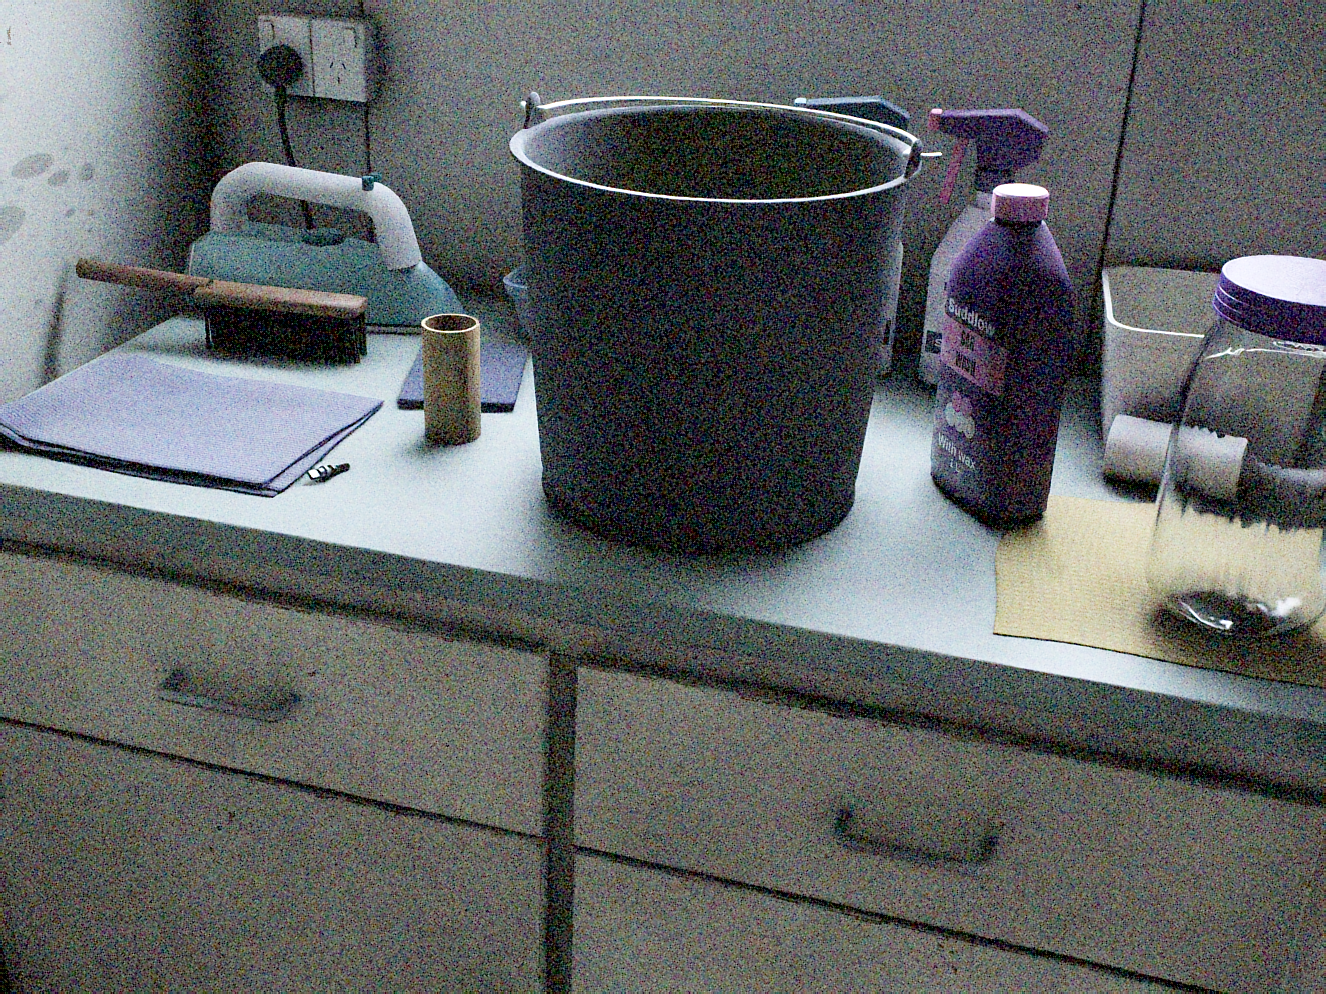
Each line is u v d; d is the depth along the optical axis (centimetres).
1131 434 126.8
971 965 113.1
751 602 109.0
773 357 107.9
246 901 132.4
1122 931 108.2
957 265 119.7
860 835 111.4
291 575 119.6
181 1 162.2
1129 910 107.3
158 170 163.0
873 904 113.5
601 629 113.3
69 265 151.6
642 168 127.9
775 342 107.4
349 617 117.3
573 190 105.7
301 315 145.8
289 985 135.0
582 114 123.5
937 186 149.6
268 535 116.2
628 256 105.2
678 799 114.8
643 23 151.6
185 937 136.4
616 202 103.9
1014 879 109.1
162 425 131.4
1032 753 104.7
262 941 133.8
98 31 150.3
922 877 111.3
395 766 121.6
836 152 124.3
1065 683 101.9
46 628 126.5
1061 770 104.5
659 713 112.3
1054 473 130.5
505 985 127.5
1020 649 104.5
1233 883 104.1
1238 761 102.7
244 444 128.4
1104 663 103.3
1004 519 120.8
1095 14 139.5
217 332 149.4
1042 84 143.1
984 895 110.3
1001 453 118.3
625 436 111.7
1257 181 141.1
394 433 133.0
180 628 122.4
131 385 138.6
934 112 138.4
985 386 117.7
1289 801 100.8
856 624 106.7
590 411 112.5
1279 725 98.7
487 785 119.6
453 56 158.6
